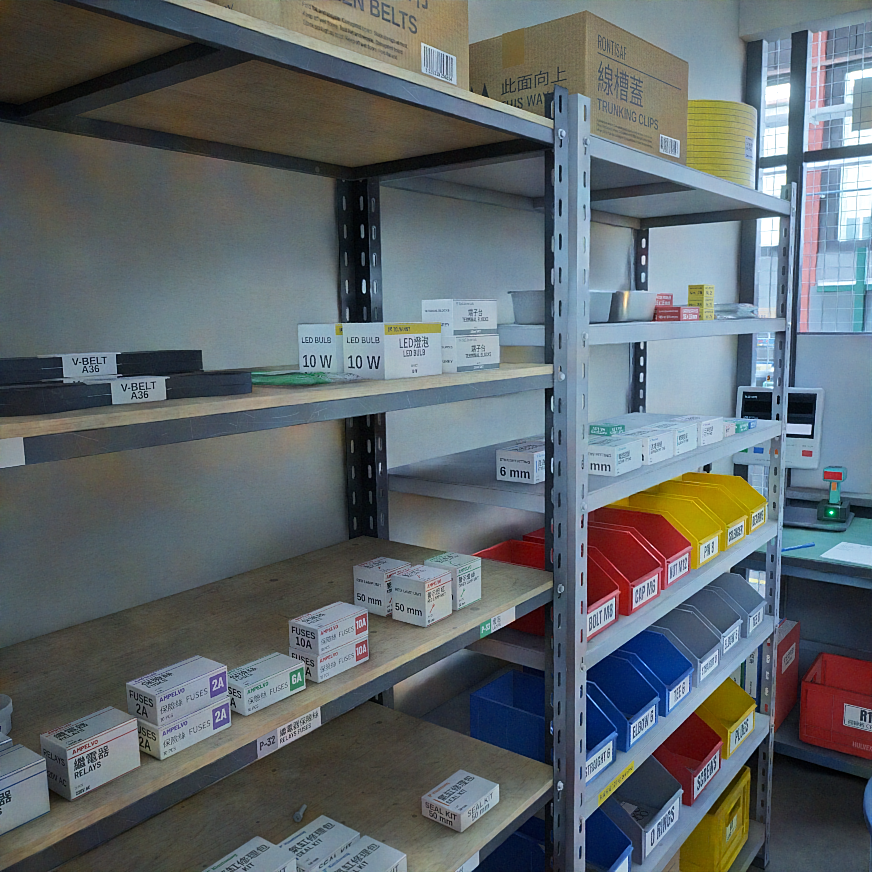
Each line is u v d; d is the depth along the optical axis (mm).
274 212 1412
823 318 5339
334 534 1584
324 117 1137
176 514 1303
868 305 5171
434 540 1832
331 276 1528
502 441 2018
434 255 1760
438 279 1776
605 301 1515
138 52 851
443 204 1771
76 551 1176
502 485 1477
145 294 1232
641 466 1638
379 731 1545
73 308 1147
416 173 1483
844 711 2726
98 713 790
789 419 2958
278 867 1072
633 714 1792
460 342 1145
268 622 1161
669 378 2792
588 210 1324
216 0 930
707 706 2419
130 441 722
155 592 1283
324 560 1458
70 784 730
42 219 1105
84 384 778
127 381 779
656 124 1607
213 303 1328
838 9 2856
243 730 855
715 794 2050
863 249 5105
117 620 1180
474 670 1995
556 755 1373
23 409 690
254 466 1418
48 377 805
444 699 1906
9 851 665
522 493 1429
